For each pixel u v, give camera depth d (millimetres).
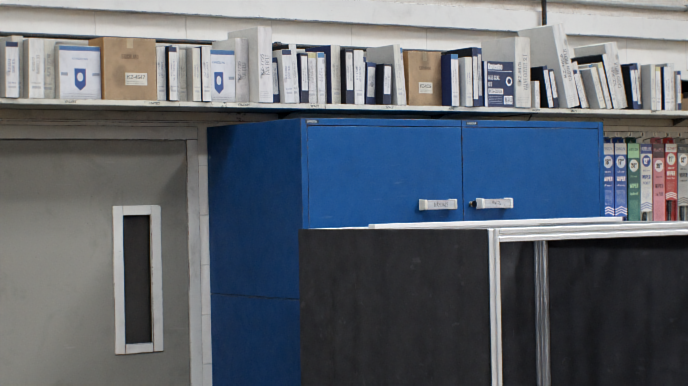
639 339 6090
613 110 7677
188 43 6742
